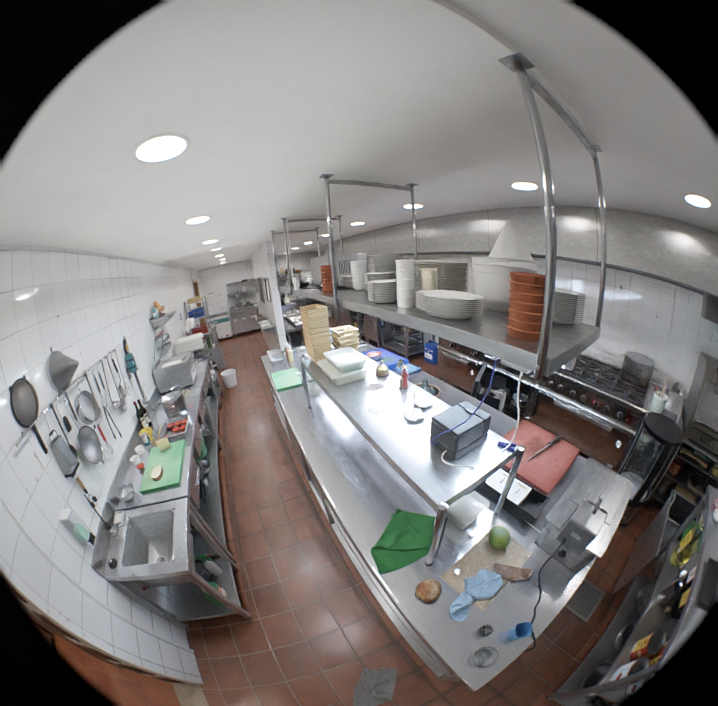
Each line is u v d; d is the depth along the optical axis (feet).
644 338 5.718
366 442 5.437
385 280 4.302
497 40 0.519
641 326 5.749
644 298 5.367
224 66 0.730
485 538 3.011
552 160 2.616
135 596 1.993
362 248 15.934
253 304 26.619
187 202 3.584
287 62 0.910
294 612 3.838
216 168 2.625
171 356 10.565
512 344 1.991
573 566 2.028
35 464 1.215
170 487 3.900
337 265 7.112
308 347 5.990
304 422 6.261
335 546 5.603
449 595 2.310
